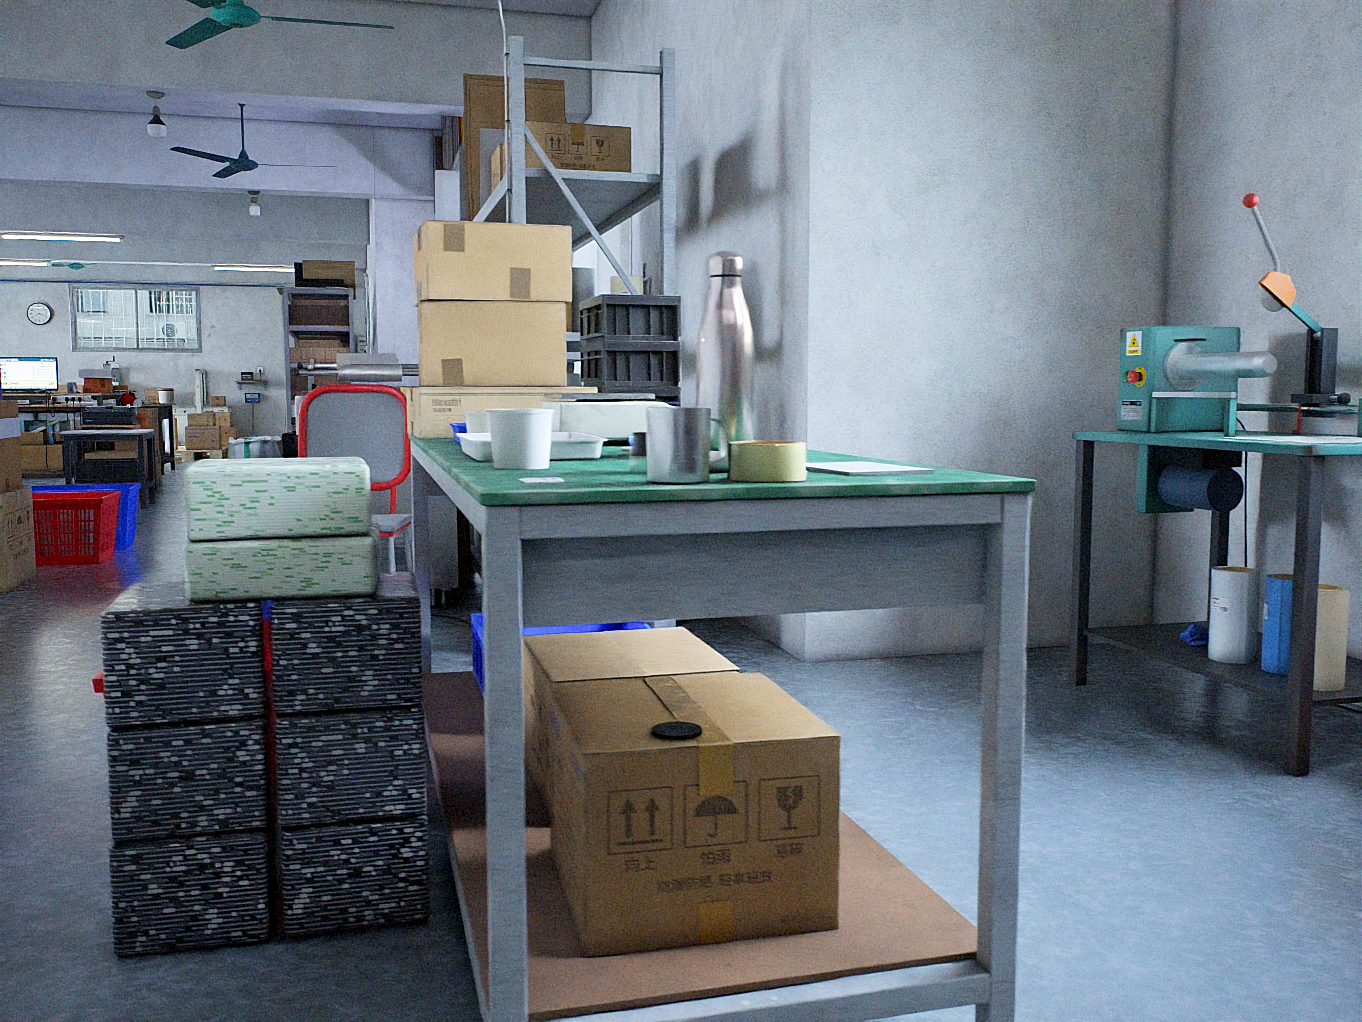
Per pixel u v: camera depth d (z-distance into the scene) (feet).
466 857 6.344
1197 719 10.884
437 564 16.209
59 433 36.088
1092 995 5.938
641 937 5.273
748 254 14.673
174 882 6.343
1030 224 13.384
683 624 15.268
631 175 13.303
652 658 7.280
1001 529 4.980
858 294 12.916
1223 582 10.578
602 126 14.181
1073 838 8.008
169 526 26.123
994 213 13.254
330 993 5.959
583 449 6.315
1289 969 6.203
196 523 6.293
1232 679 10.016
